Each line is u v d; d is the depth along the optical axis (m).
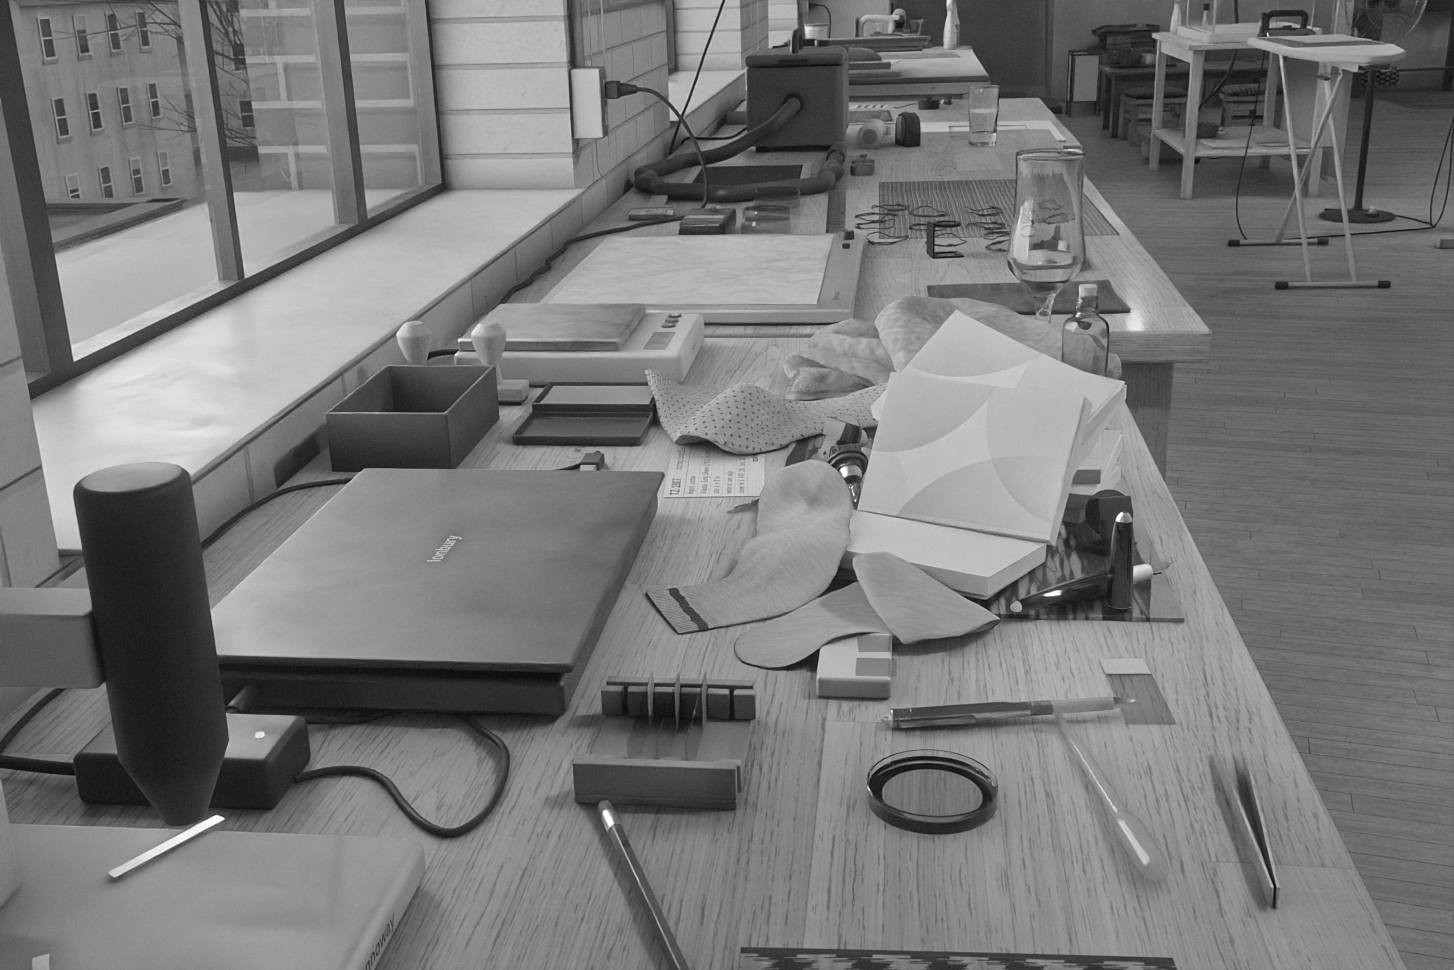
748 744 0.763
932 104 4.235
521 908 0.642
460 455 1.220
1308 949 0.601
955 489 1.013
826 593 0.941
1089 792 0.716
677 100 3.722
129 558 0.533
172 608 0.544
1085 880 0.649
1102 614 0.898
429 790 0.737
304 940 0.591
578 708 0.813
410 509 1.021
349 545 0.960
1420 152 9.208
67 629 0.551
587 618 0.839
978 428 1.021
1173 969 0.590
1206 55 11.969
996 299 1.719
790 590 0.930
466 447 1.237
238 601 0.878
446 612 0.853
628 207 2.479
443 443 1.192
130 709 0.552
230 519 1.104
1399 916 2.077
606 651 0.879
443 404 1.338
